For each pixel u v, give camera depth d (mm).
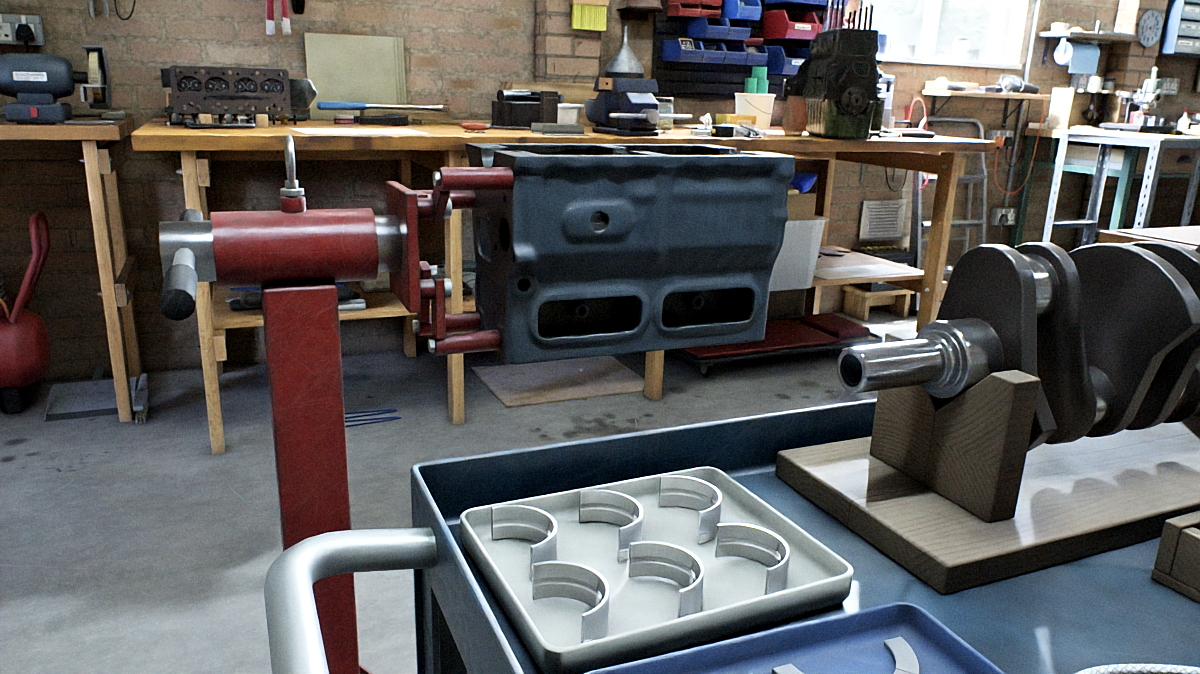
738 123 3193
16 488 2168
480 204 956
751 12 3360
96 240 2441
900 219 4197
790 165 955
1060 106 4170
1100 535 473
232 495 2175
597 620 376
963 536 457
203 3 2800
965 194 4334
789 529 466
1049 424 463
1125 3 4361
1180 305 492
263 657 1572
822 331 3508
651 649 374
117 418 2631
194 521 2042
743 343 3286
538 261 876
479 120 2986
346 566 403
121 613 1683
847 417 591
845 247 4124
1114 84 4241
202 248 795
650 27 3431
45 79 2387
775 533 477
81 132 2333
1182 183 4982
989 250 483
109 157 2403
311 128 2494
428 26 3098
